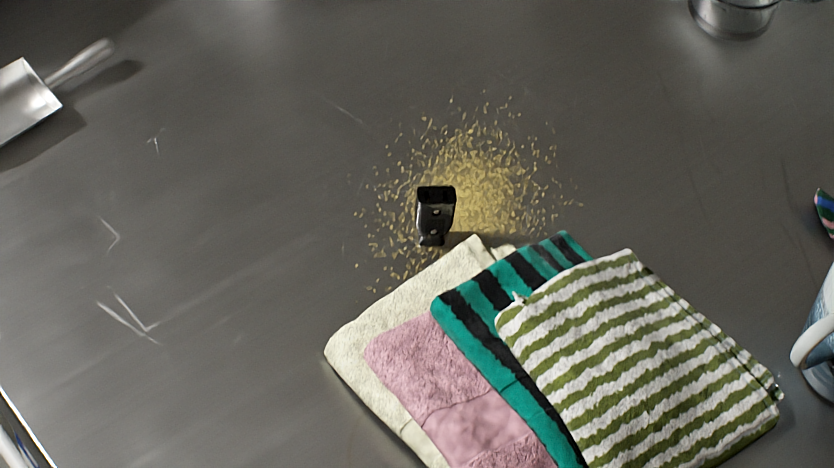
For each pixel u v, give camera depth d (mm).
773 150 1192
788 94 1230
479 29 1245
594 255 1117
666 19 1270
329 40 1225
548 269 1062
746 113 1213
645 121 1199
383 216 1124
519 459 977
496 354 1005
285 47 1217
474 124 1184
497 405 999
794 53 1259
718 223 1144
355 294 1081
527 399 987
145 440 998
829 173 1183
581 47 1242
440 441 971
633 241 1128
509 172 1158
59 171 1126
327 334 1059
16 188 1113
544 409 986
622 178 1163
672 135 1193
